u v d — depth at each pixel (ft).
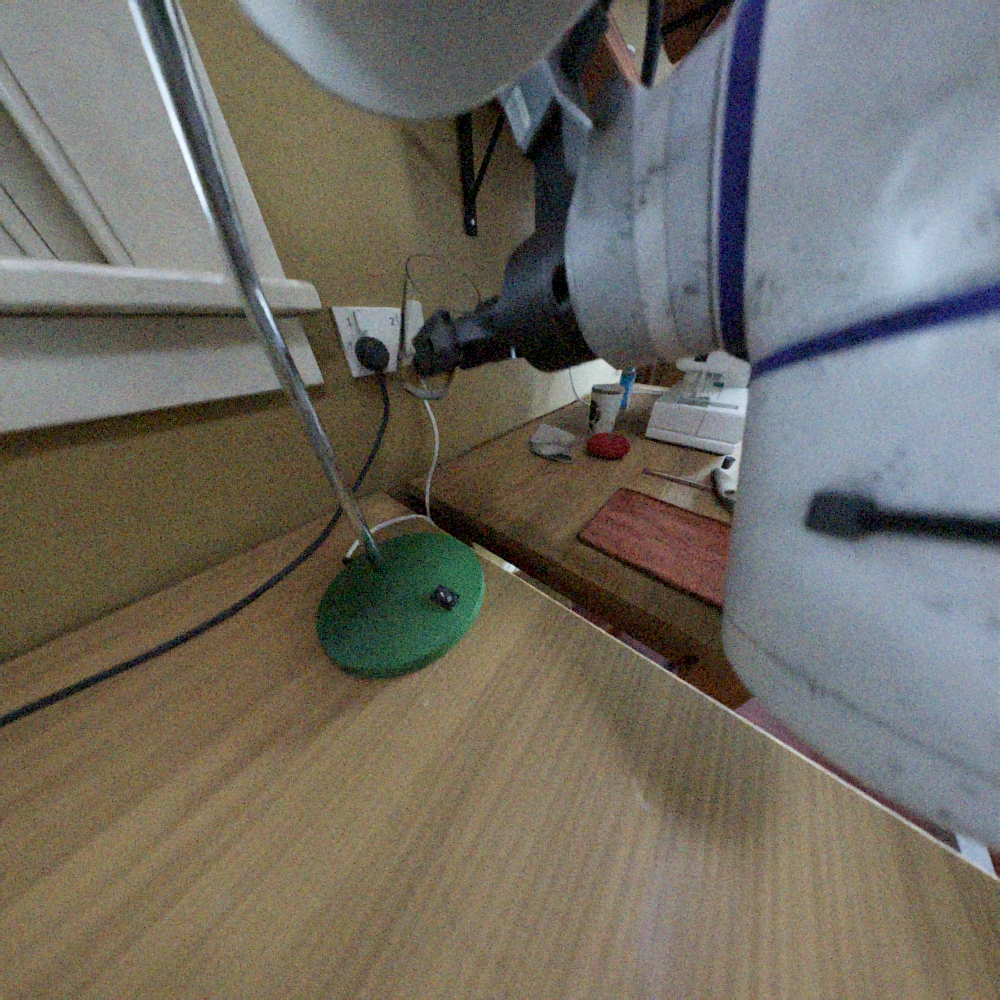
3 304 0.515
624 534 1.104
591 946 0.374
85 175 0.564
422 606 0.726
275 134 0.759
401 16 0.279
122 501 0.775
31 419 0.607
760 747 0.547
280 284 0.798
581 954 0.369
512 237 1.535
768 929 0.385
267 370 0.887
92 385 0.651
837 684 0.259
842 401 0.234
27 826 0.461
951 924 0.388
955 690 0.206
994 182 0.166
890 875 0.422
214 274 0.706
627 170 0.295
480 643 0.720
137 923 0.387
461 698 0.616
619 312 0.369
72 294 0.561
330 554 0.988
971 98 0.169
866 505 0.208
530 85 0.367
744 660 0.353
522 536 1.118
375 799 0.487
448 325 0.500
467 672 0.661
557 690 0.630
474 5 0.289
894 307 0.203
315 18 0.241
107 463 0.732
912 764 0.228
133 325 0.665
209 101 0.633
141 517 0.814
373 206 0.989
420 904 0.400
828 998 0.346
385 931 0.383
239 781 0.506
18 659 0.684
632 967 0.362
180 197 0.658
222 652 0.700
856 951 0.371
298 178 0.822
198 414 0.831
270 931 0.383
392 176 1.002
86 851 0.439
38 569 0.706
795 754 0.539
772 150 0.223
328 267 0.950
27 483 0.652
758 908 0.398
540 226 0.467
